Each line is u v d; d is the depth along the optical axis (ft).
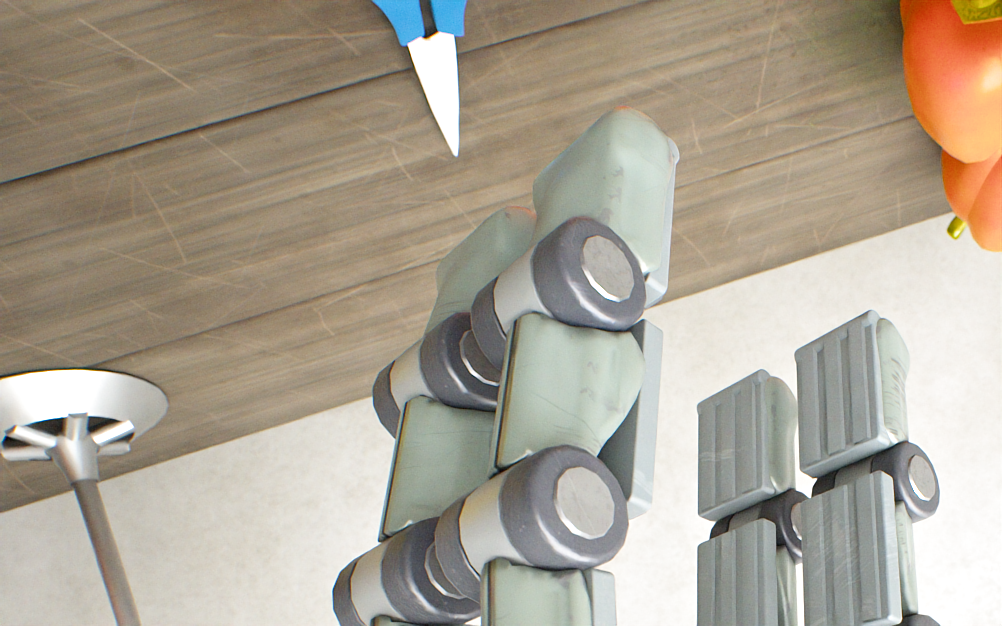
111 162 1.105
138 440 1.768
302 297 1.507
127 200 1.171
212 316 1.470
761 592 0.585
